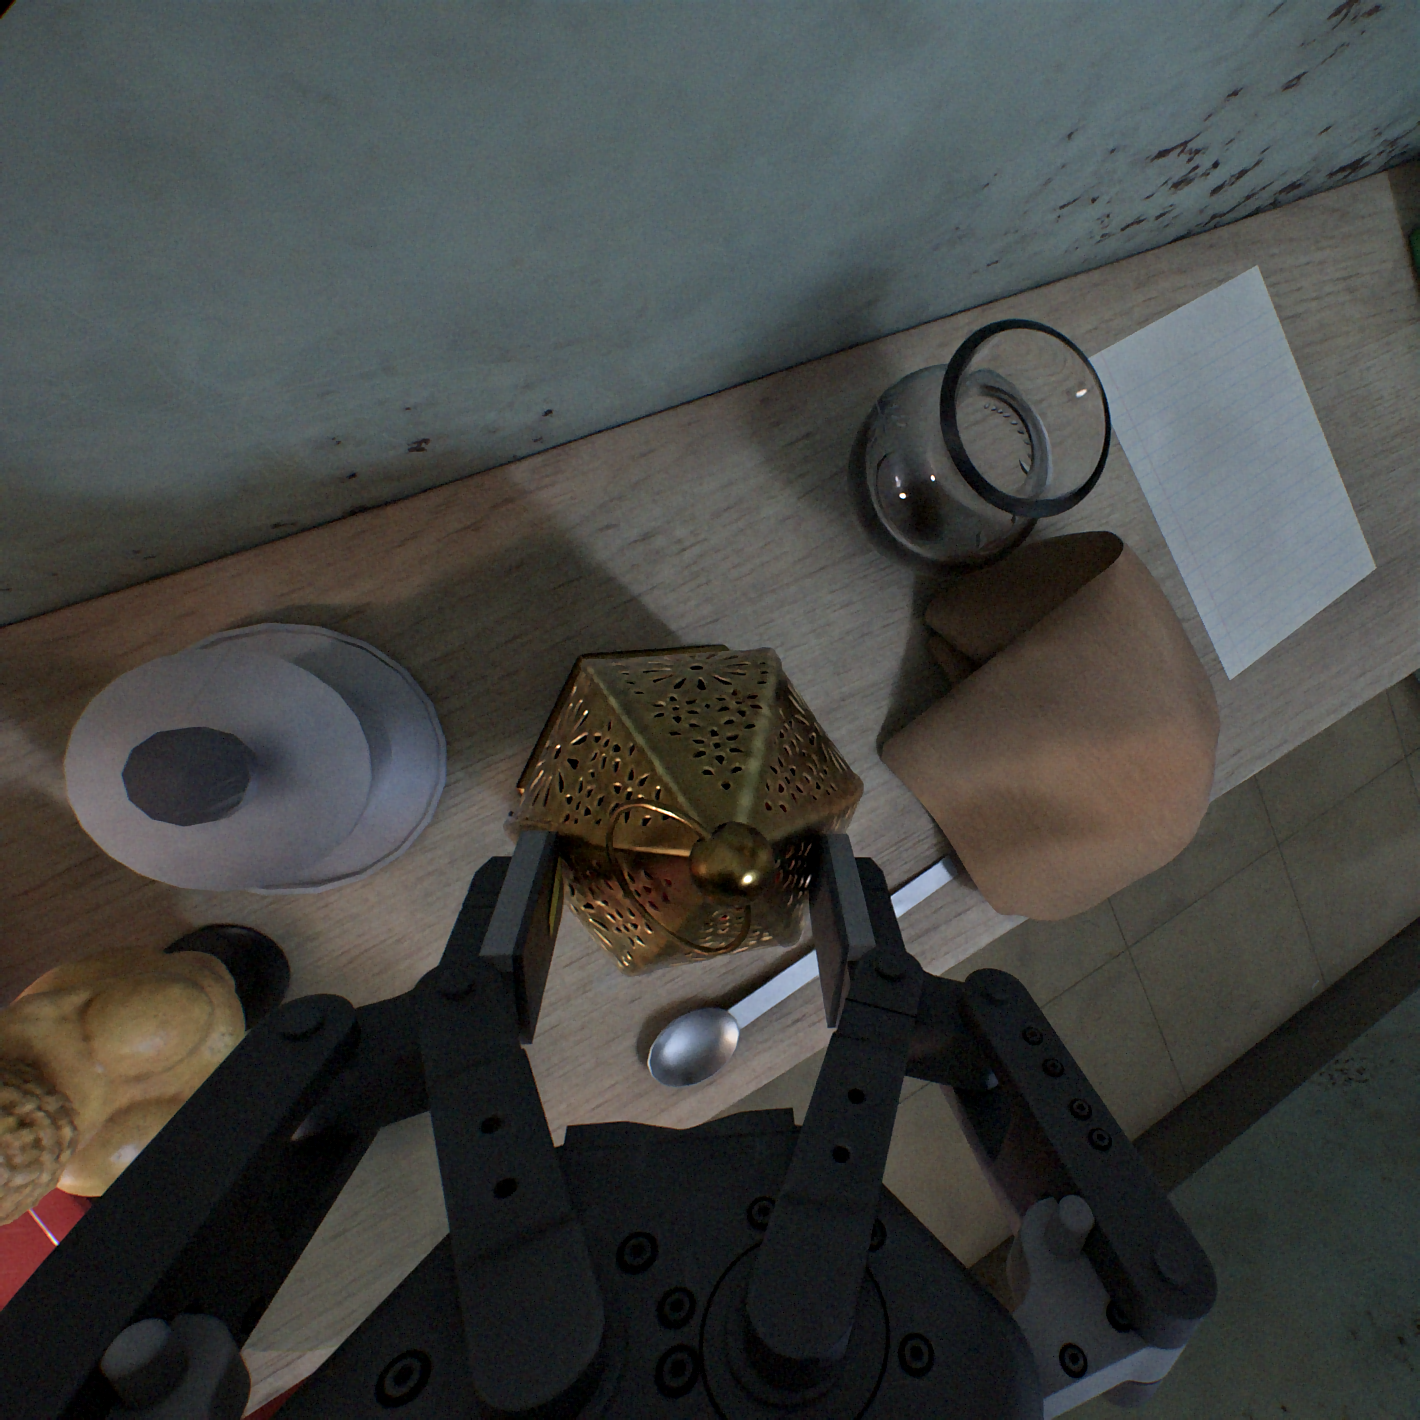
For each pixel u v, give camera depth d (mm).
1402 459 451
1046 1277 104
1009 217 269
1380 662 452
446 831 286
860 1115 106
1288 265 414
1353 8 232
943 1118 1326
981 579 339
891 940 151
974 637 333
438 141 132
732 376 305
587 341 224
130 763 197
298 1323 278
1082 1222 103
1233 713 415
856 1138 103
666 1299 88
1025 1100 119
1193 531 400
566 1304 79
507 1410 72
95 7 91
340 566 271
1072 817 331
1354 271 431
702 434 312
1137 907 1448
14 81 94
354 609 273
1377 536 447
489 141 137
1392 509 450
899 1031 126
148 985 195
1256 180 351
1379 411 443
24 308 130
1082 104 215
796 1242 88
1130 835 324
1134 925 1448
